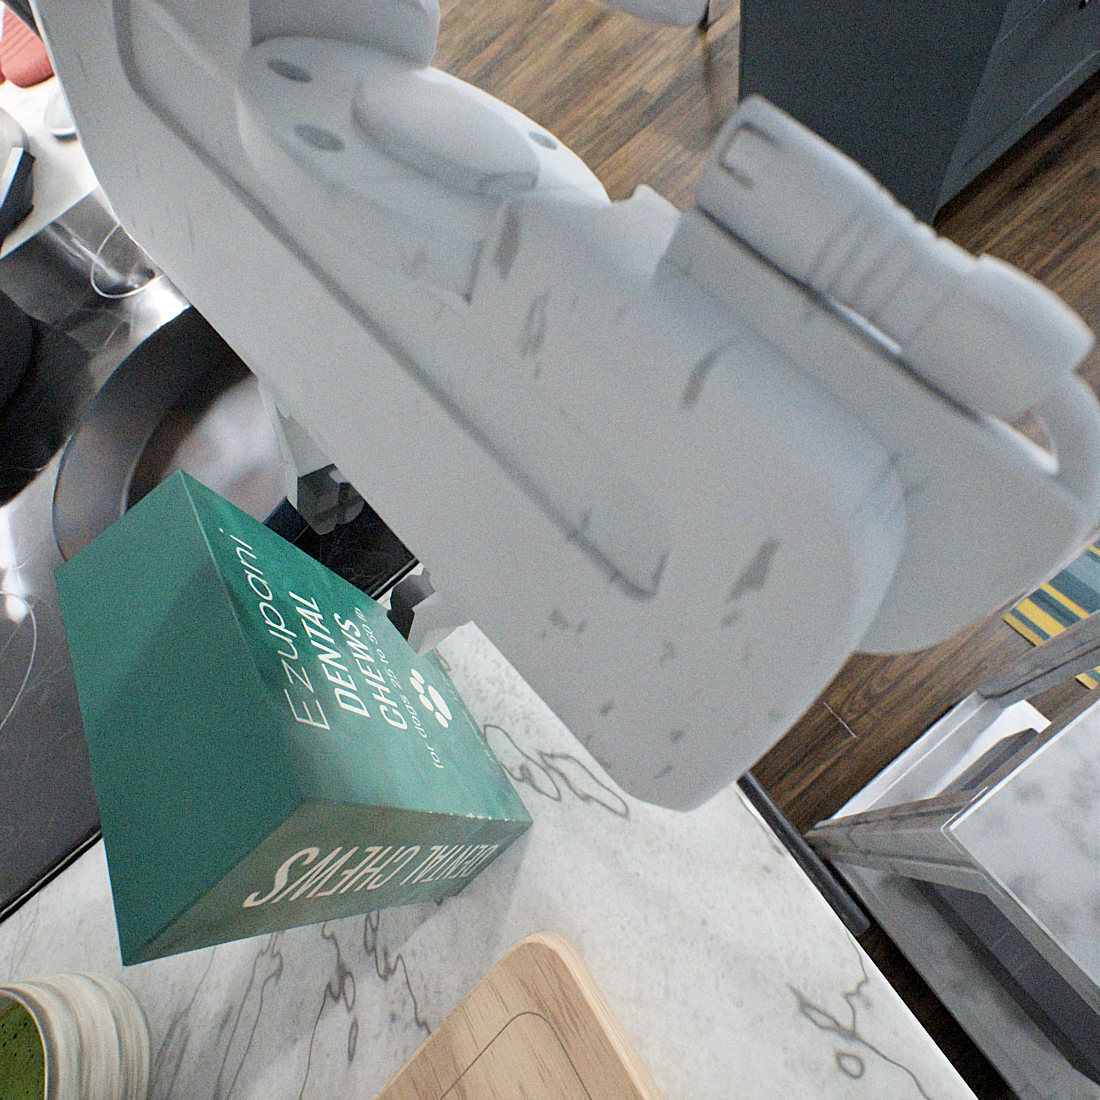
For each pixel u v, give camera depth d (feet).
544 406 0.282
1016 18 3.471
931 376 0.208
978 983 2.615
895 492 0.222
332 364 0.371
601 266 0.230
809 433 0.208
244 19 0.294
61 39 0.400
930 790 2.915
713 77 6.296
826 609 0.222
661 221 0.277
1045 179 4.613
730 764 0.288
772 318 0.234
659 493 0.249
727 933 0.864
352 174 0.253
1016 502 0.207
